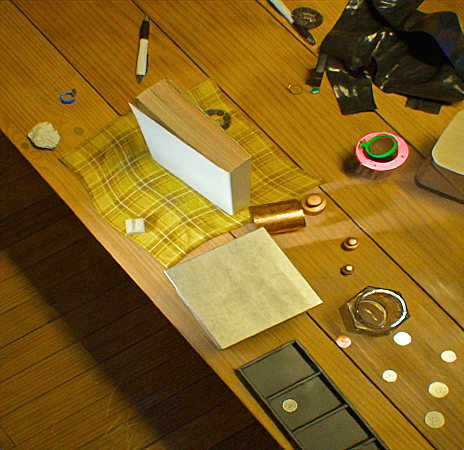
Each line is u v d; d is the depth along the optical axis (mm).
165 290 992
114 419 1652
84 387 1674
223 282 838
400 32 1063
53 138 1036
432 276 991
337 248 1005
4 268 1759
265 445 1629
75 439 1641
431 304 980
